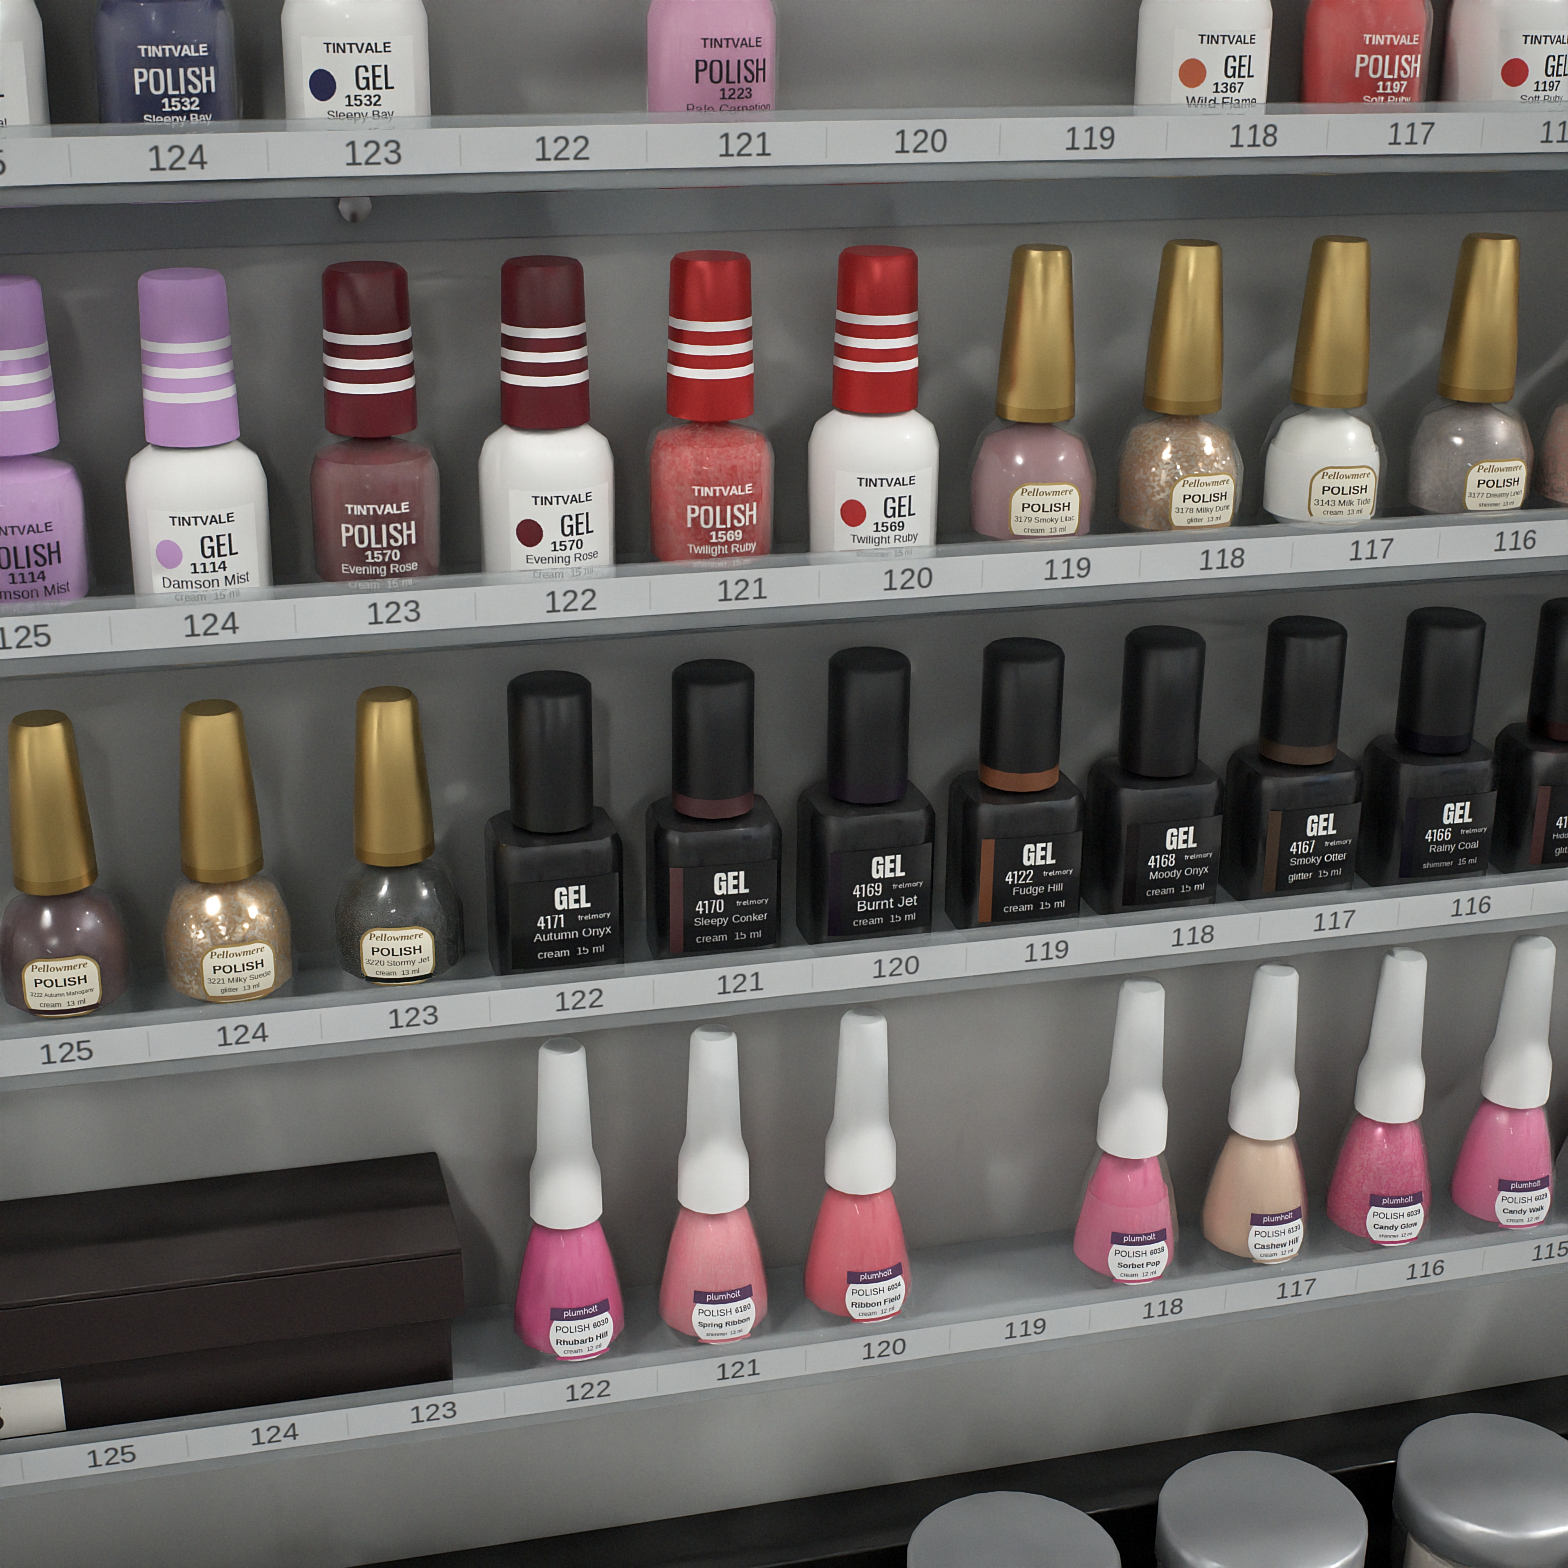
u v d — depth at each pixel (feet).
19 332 1.588
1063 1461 2.259
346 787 1.860
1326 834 1.962
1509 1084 2.121
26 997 1.731
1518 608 2.069
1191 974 2.115
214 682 1.805
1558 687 1.995
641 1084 2.015
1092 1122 2.143
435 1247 1.852
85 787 1.808
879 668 1.828
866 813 1.856
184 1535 2.057
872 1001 2.043
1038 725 1.869
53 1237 1.856
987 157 1.647
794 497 1.870
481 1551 2.131
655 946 1.872
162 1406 1.847
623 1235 2.062
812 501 1.785
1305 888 1.976
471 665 1.851
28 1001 1.732
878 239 1.815
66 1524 2.024
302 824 1.861
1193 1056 2.146
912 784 1.915
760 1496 2.195
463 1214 2.016
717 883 1.834
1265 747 1.962
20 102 1.525
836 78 1.765
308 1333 1.847
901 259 1.719
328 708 1.834
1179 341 1.801
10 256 1.664
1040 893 1.908
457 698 1.858
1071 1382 2.239
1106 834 1.938
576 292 1.674
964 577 1.751
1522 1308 2.348
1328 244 1.816
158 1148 1.925
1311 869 1.970
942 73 1.783
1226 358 1.920
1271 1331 2.278
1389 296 1.937
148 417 1.638
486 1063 1.972
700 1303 1.963
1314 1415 2.329
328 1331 1.850
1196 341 1.800
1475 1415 2.217
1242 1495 2.107
